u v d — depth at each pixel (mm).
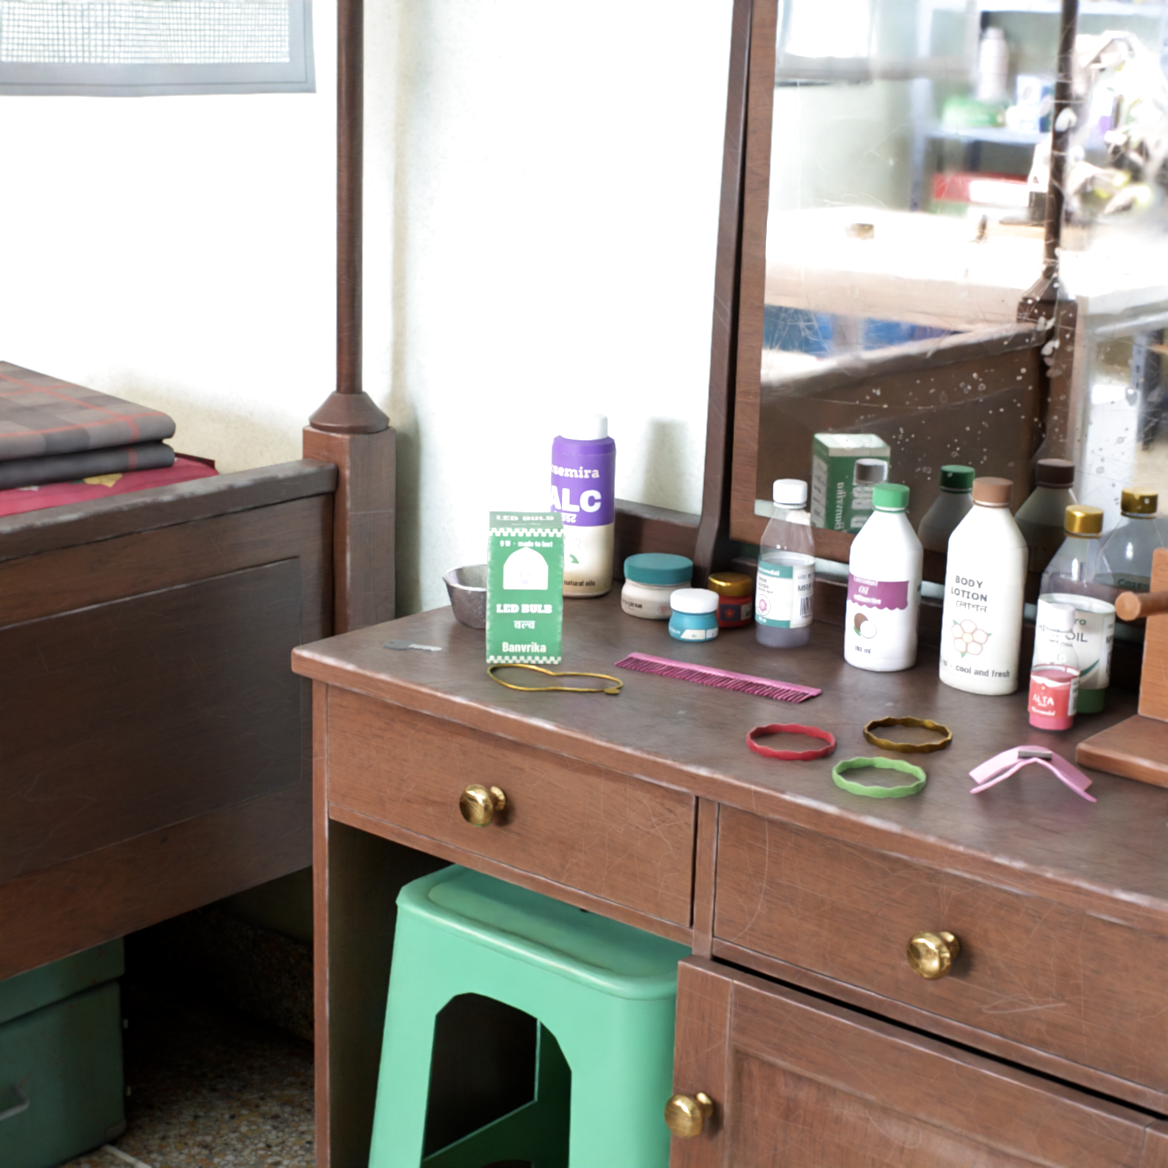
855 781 1596
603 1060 1767
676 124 2053
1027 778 1611
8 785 2016
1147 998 1428
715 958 1666
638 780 1673
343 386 2270
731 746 1662
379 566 2317
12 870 2037
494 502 2285
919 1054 1529
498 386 2253
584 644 1909
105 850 2127
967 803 1558
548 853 1747
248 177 2433
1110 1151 1444
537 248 2187
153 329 2581
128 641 2094
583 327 2168
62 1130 2308
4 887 2040
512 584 1832
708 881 1648
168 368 2577
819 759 1639
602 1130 1776
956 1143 1532
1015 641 1789
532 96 2156
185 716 2168
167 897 2200
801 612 1902
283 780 2289
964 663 1801
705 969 1642
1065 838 1498
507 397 2248
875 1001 1572
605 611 2011
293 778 2300
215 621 2175
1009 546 1768
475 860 1805
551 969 1788
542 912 1885
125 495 2094
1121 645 1810
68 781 2069
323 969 1949
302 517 2247
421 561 2369
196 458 2329
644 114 2074
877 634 1844
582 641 1917
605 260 2136
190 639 2154
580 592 2047
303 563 2260
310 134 2360
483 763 1775
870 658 1851
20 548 1974
